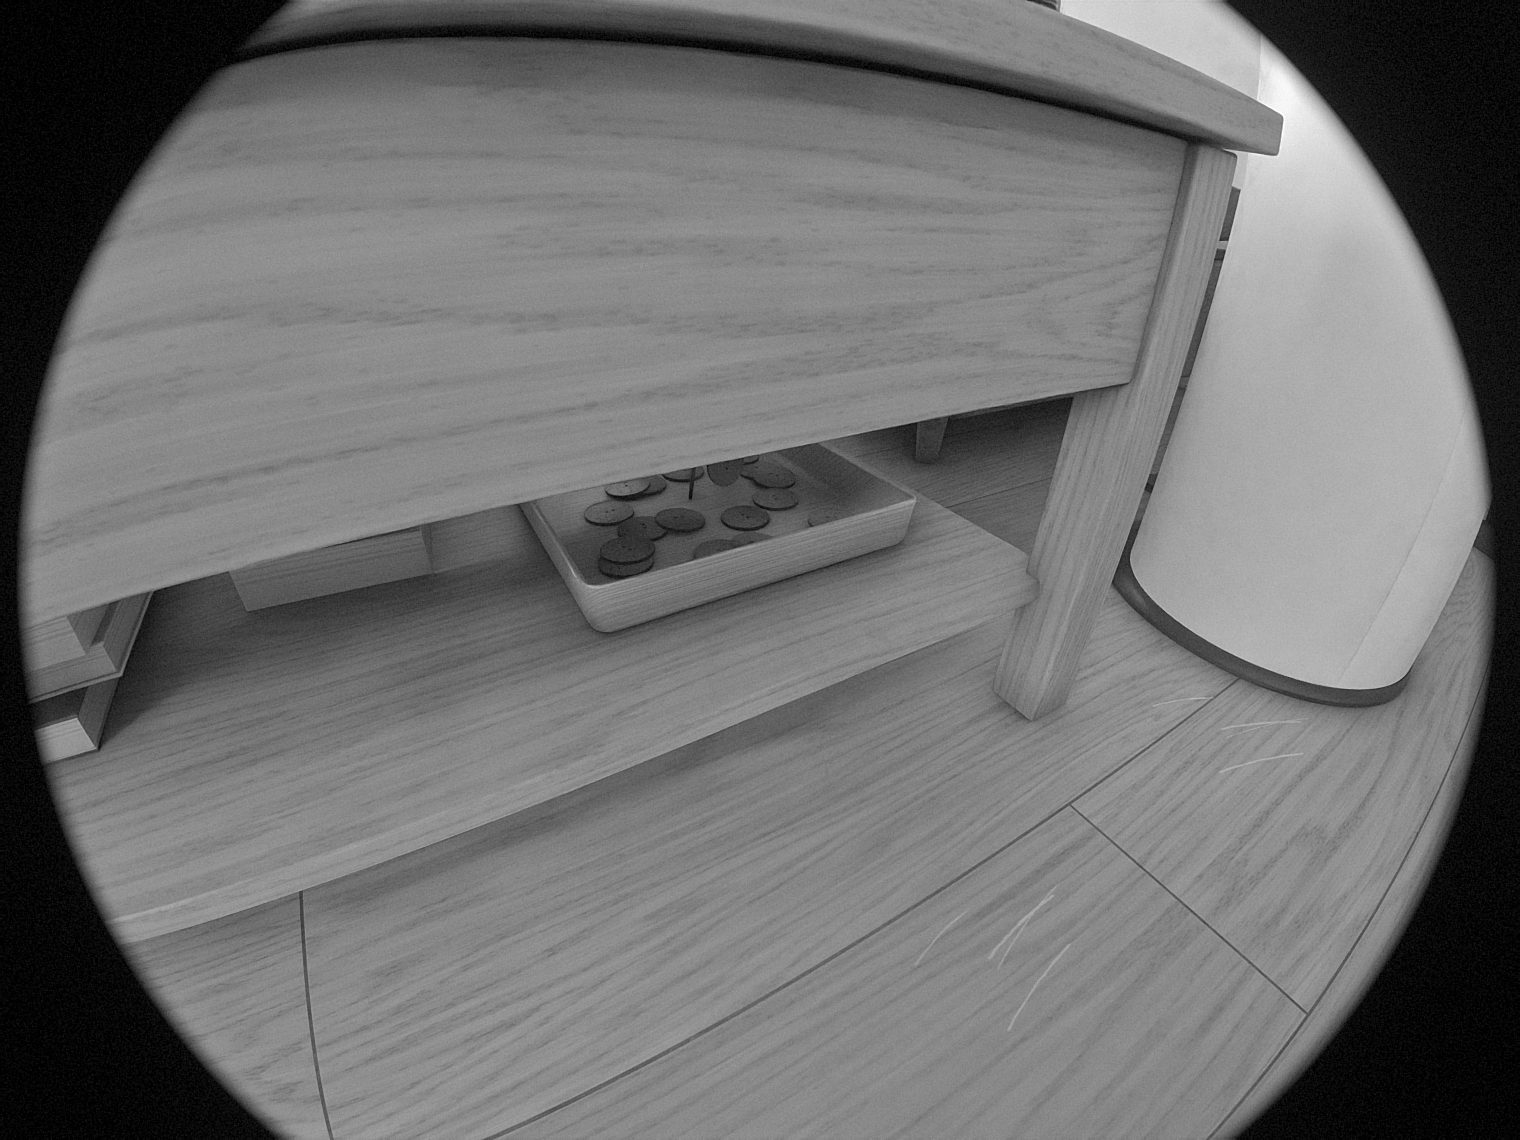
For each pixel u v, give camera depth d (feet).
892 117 0.684
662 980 1.089
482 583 1.451
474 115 0.495
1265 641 1.714
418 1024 0.994
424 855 1.277
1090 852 1.314
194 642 1.235
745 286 0.699
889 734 1.604
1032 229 0.870
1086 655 1.880
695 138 0.596
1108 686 1.763
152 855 0.811
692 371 0.717
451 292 0.556
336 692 1.134
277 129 0.427
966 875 1.275
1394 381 1.276
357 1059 0.931
